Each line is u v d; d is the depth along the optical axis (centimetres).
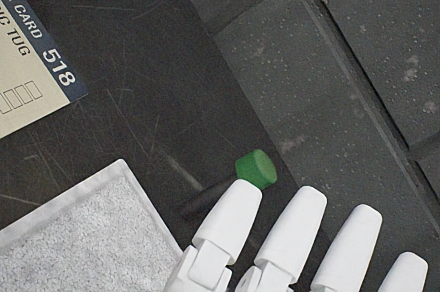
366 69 62.2
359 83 63.1
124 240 38.6
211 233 19.8
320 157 65.1
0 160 34.2
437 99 60.3
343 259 21.4
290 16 63.9
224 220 20.1
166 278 40.1
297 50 64.2
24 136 36.7
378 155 63.1
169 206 45.2
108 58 48.2
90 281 34.6
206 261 19.5
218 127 57.6
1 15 40.0
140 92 49.6
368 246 21.9
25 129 37.0
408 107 61.4
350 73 63.2
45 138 38.1
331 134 64.3
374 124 62.7
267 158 44.1
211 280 19.3
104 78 46.4
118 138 44.2
